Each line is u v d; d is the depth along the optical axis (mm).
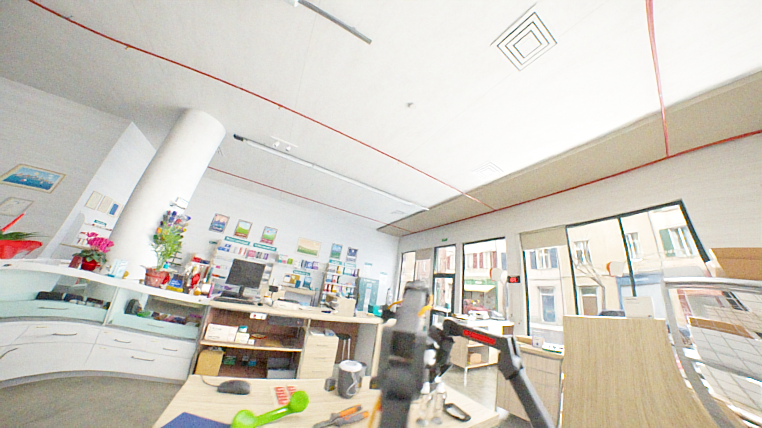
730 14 1300
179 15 1972
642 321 1263
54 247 2946
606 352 1418
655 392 1053
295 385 733
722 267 1049
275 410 513
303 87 2989
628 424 1101
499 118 3001
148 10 1880
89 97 3301
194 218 6369
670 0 1253
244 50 2464
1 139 2861
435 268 7688
